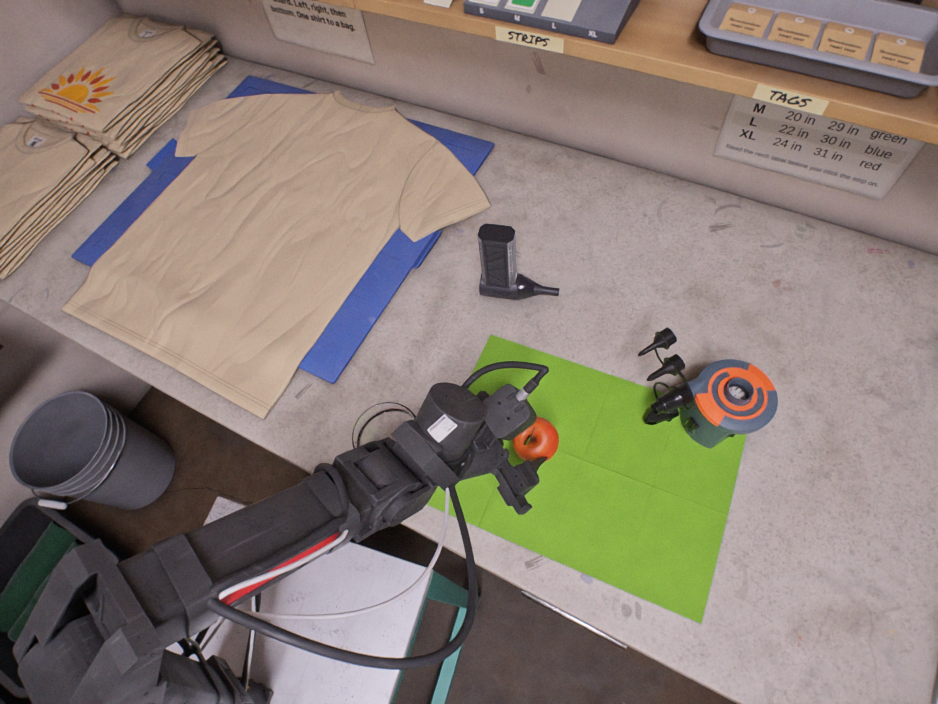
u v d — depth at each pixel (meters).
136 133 1.167
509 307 0.899
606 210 0.973
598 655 1.432
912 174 0.784
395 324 0.905
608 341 0.852
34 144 1.124
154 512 1.734
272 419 0.847
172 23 1.318
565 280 0.913
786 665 0.632
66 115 1.131
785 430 0.760
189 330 0.910
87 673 0.293
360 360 0.880
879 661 0.623
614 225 0.956
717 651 0.646
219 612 0.320
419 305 0.918
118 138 1.139
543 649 1.451
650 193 0.982
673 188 0.982
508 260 0.803
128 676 0.286
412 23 0.989
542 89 0.978
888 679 0.614
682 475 0.746
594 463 0.765
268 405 0.855
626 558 0.704
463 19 0.617
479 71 1.010
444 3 0.627
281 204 1.039
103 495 1.563
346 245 0.976
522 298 0.884
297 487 0.428
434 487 0.507
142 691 0.310
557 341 0.861
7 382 1.477
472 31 0.625
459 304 0.911
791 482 0.727
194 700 0.428
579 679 1.410
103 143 1.160
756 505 0.718
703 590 0.677
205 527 0.367
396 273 0.942
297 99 1.186
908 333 0.809
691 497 0.731
